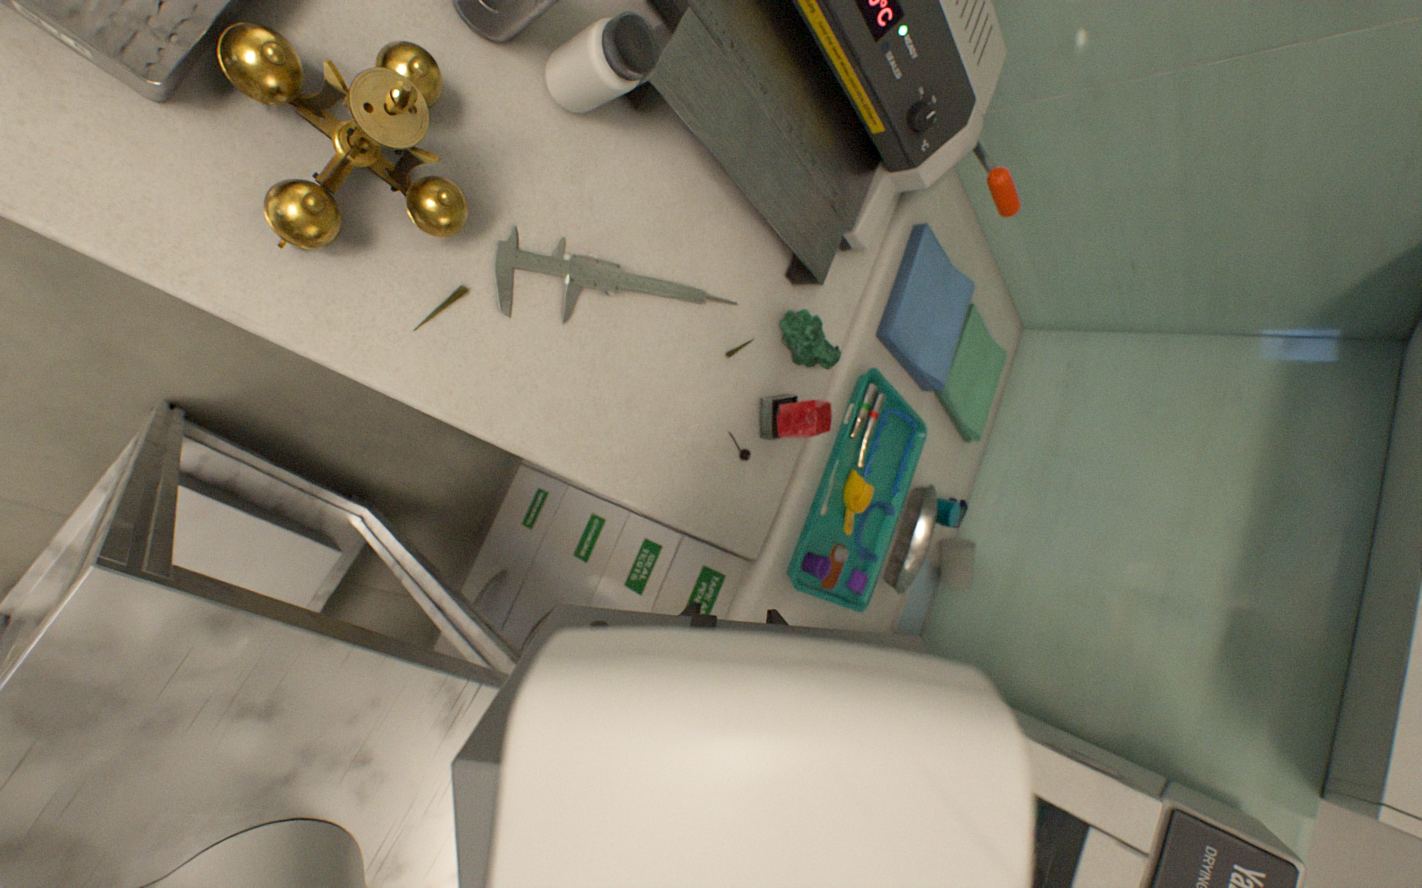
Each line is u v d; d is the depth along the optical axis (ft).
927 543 3.345
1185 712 2.803
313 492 3.318
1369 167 2.136
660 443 1.935
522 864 0.207
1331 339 3.008
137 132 0.959
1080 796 1.797
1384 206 2.246
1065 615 3.323
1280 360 3.124
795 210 1.981
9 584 2.778
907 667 0.237
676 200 1.814
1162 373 3.497
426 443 4.166
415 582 2.676
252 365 3.364
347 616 3.964
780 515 2.510
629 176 1.680
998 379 3.719
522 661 0.538
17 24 0.842
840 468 2.716
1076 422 3.718
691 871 0.201
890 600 3.370
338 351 1.239
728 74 1.674
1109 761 2.192
